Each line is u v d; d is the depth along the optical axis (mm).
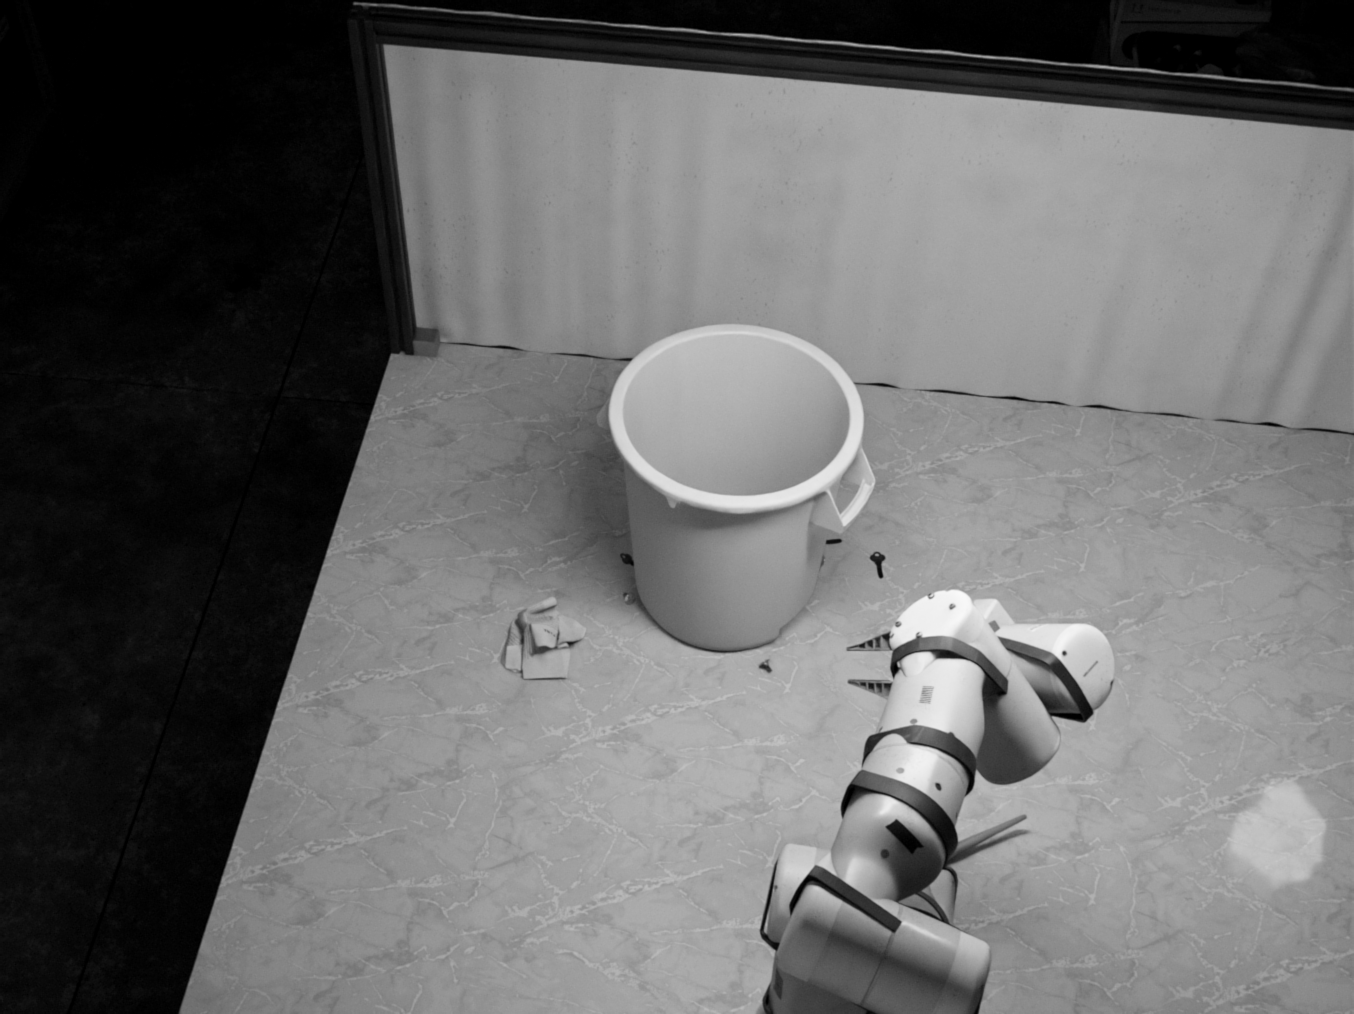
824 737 2648
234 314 4385
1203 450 3035
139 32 5151
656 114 2752
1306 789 2600
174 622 3770
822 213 2861
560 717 2665
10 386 4216
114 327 4350
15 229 4582
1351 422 3049
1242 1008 2377
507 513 2922
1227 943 2438
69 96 4950
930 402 3100
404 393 3097
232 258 4518
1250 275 2838
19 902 3339
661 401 2683
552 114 2776
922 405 3095
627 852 2518
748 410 2746
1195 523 2929
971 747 1806
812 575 2693
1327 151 2647
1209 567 2869
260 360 4282
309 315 4386
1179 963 2418
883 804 1712
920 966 1617
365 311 4397
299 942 2421
